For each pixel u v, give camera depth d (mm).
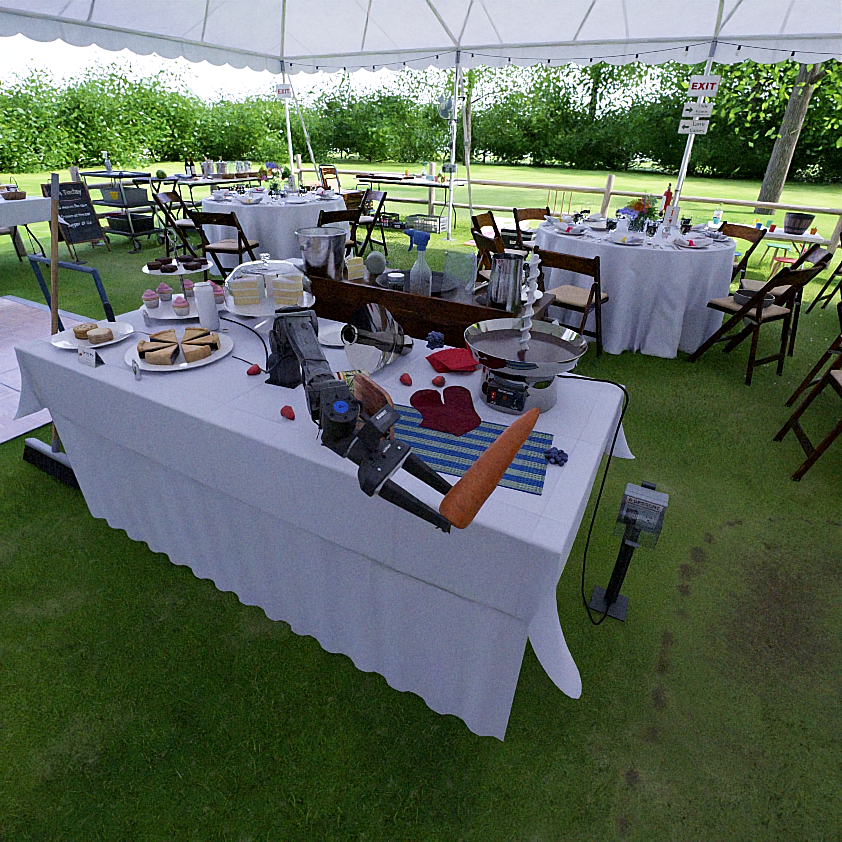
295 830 1095
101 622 1540
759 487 2247
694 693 1392
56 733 1254
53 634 1506
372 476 782
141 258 5967
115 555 1799
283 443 1124
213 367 1474
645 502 1373
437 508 951
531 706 1358
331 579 1298
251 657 1465
